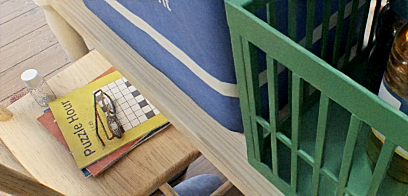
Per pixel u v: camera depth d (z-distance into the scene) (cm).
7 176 55.7
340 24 47.8
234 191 128.0
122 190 80.4
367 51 59.1
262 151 47.8
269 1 35.1
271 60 31.5
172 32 46.5
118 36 64.5
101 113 89.5
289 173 48.9
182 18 42.1
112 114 89.3
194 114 55.1
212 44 40.9
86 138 85.6
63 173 82.8
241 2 31.0
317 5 47.7
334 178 36.0
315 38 51.3
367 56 60.2
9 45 168.6
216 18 37.9
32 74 87.5
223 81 44.6
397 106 39.7
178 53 48.9
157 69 59.6
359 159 50.0
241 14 30.7
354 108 27.3
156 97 57.0
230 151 51.5
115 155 83.6
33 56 164.6
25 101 94.2
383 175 29.7
